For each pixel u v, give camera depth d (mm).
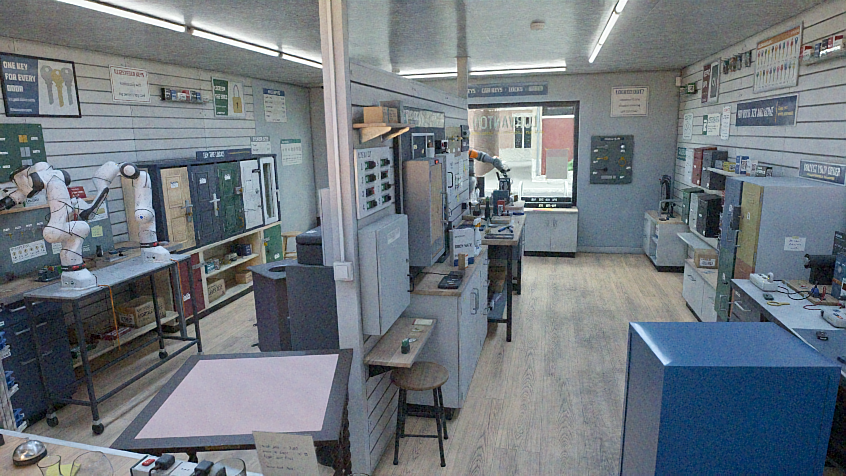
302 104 7610
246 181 5585
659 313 4813
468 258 3501
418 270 3288
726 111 4771
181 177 4594
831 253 2805
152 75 4717
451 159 3688
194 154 5326
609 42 4433
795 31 3377
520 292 5484
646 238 6771
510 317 4214
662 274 6101
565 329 4495
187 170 4669
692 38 4275
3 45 3377
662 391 1661
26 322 3031
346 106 2184
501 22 3547
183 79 5125
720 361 1657
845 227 2762
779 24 3645
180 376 2100
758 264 2910
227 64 5145
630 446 2014
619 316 4768
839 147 2844
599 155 6973
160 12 2964
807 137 3242
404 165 2874
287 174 7240
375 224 2481
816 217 2787
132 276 3274
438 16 3321
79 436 3005
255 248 5944
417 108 3158
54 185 2917
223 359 2257
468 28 3729
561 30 3869
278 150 6981
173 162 4519
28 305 2936
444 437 2918
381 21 3424
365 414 2514
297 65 5397
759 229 2873
